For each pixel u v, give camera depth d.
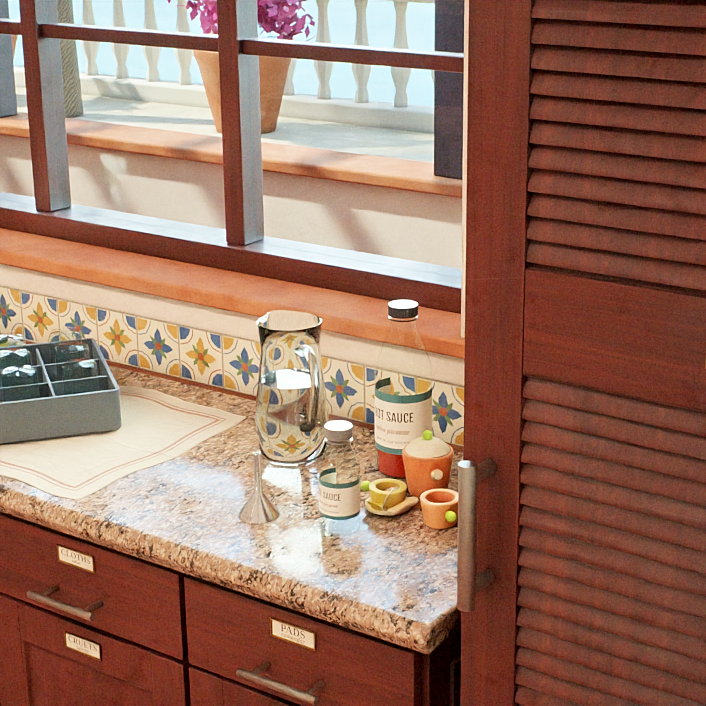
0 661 2.404
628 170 1.548
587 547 1.708
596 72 1.538
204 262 2.753
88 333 2.815
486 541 1.777
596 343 1.620
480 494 1.764
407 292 2.507
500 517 1.756
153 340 2.721
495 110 1.614
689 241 1.538
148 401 2.591
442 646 1.928
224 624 2.078
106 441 2.422
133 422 2.500
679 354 1.567
